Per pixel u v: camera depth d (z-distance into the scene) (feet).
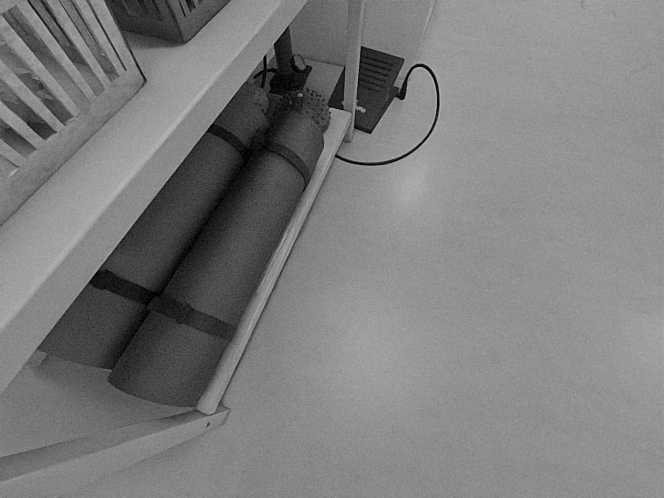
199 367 1.375
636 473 1.769
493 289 2.302
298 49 3.624
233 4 1.004
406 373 2.023
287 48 2.977
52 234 0.588
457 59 3.696
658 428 1.875
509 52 3.765
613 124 3.156
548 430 1.870
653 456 1.808
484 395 1.961
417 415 1.908
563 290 2.299
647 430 1.870
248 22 0.951
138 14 0.850
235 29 0.932
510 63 3.657
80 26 0.714
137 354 1.284
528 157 2.938
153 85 0.803
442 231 2.544
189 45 0.891
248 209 1.638
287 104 2.360
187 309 1.314
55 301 0.581
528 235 2.526
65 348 1.303
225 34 0.919
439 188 2.759
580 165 2.890
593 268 2.385
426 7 2.802
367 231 2.544
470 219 2.601
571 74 3.556
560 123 3.163
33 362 1.996
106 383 1.994
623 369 2.035
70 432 1.864
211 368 1.467
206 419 1.551
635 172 2.849
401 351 2.090
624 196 2.717
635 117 3.207
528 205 2.670
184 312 1.286
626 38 3.913
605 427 1.878
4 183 0.577
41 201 0.625
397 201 2.690
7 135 0.697
